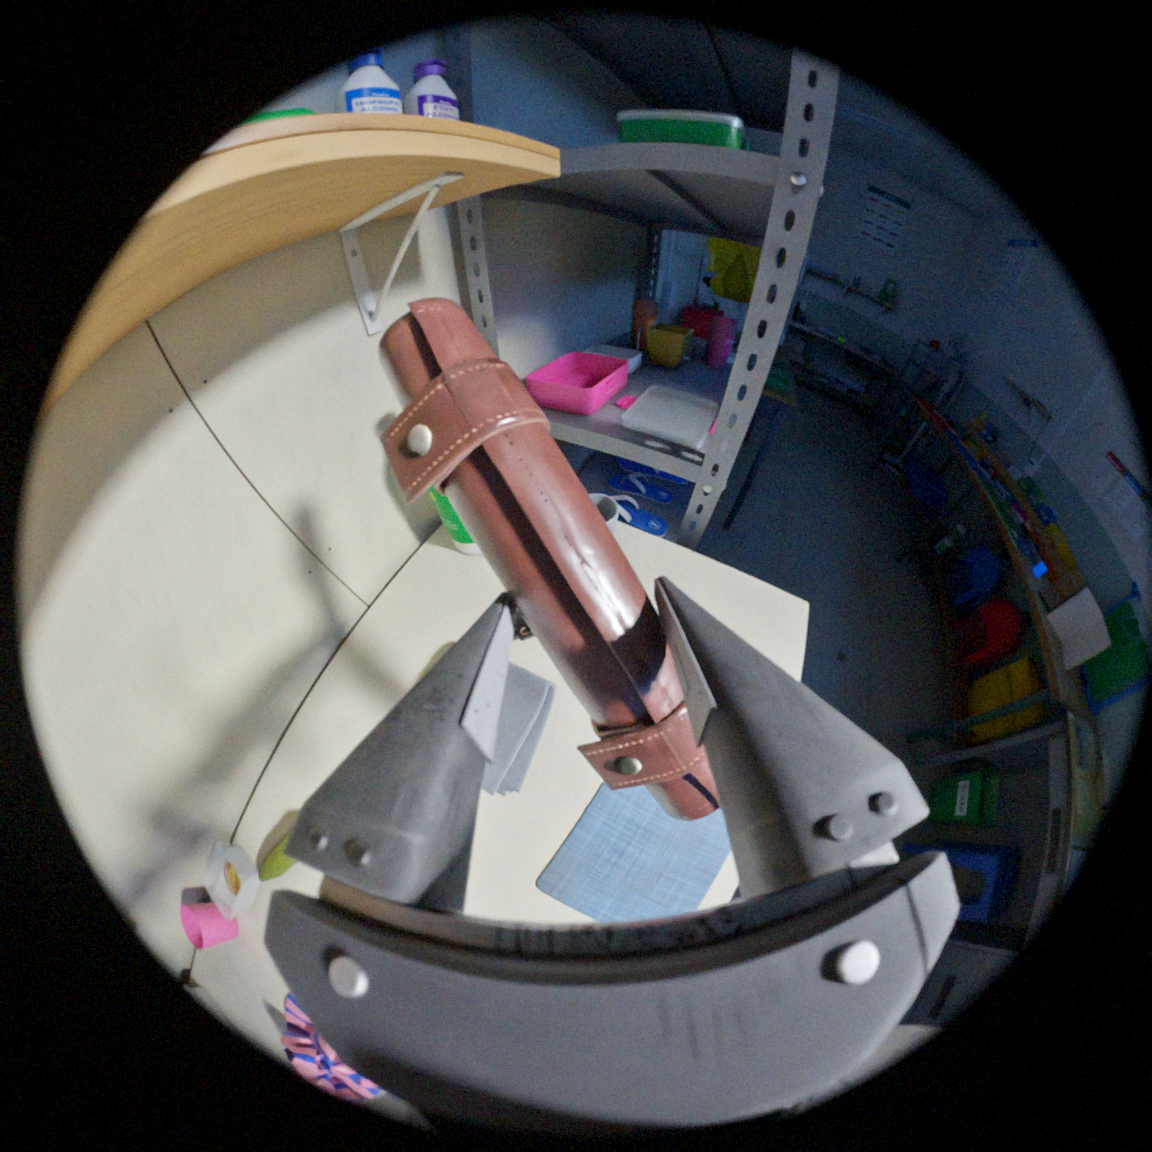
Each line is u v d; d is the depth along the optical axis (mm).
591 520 96
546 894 222
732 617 398
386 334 80
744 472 1740
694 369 601
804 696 54
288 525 253
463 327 84
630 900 217
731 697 59
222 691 201
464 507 93
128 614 88
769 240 143
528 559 93
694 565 443
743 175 102
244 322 112
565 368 522
